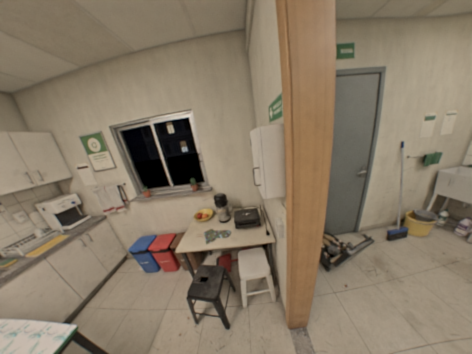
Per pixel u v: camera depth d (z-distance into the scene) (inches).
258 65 31.40
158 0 27.05
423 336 27.98
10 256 37.40
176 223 65.55
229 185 58.85
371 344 29.48
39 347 18.59
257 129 20.48
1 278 29.15
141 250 56.73
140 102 47.27
